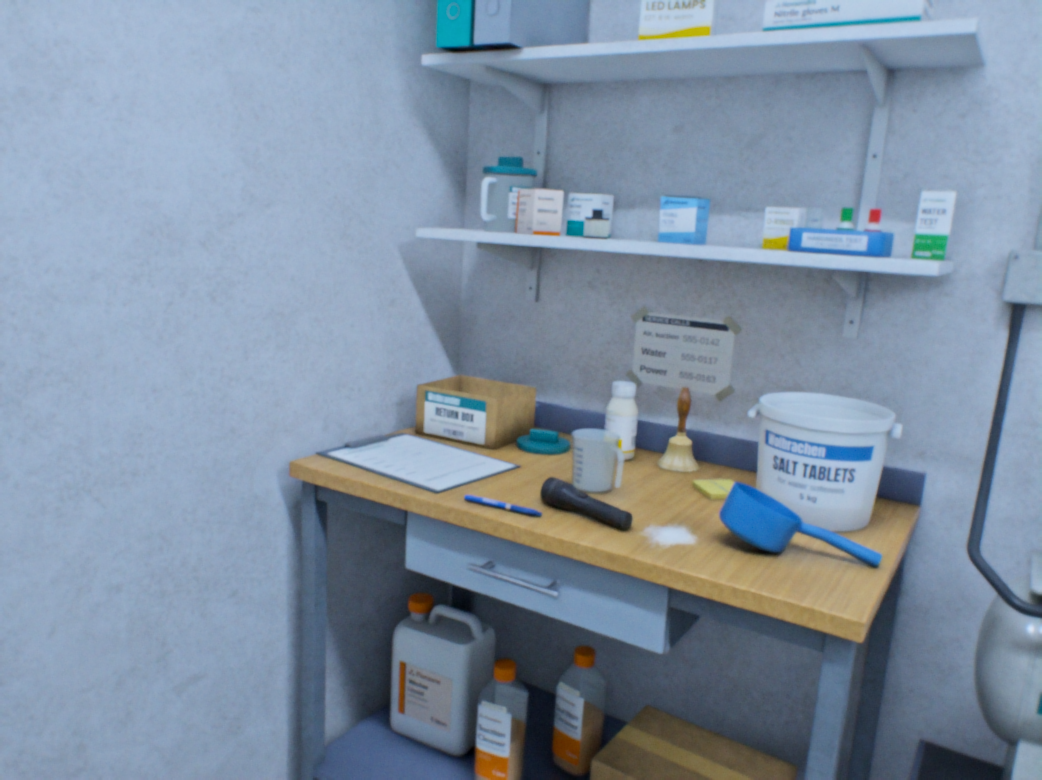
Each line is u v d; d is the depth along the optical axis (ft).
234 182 4.514
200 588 4.746
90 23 3.728
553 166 5.873
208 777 5.020
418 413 5.765
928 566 4.942
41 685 4.019
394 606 6.351
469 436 5.576
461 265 6.402
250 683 5.194
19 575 3.844
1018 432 4.595
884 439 4.281
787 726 5.552
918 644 5.035
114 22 3.819
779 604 3.507
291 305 4.997
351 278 5.398
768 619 3.628
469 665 5.465
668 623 3.908
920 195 4.682
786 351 5.200
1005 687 3.713
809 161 4.967
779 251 4.489
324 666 5.332
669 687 5.983
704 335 5.460
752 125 5.112
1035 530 4.620
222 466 4.744
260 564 5.110
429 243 6.027
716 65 4.775
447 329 6.376
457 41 4.954
